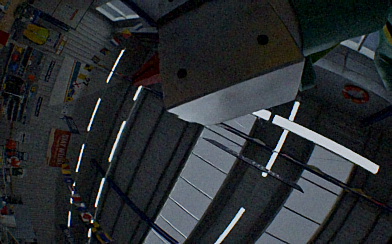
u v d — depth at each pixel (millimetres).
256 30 76
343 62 2002
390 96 1294
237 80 76
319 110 4137
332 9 61
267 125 4818
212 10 95
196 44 94
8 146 3070
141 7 3794
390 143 2376
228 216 4813
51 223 6085
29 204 4753
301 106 4524
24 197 4490
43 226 5561
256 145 4826
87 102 6696
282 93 98
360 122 3229
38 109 4717
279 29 70
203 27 94
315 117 4180
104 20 5659
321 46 86
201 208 5104
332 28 70
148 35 5895
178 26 106
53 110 5364
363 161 825
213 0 97
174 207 5595
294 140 4445
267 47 72
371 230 1864
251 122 5005
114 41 4365
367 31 66
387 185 2095
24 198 4506
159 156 6339
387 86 191
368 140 2868
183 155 5775
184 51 97
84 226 7926
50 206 6009
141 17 4138
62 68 5066
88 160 7707
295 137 4436
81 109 6546
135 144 6972
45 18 3379
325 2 61
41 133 5090
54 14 3153
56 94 5229
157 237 5613
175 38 104
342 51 1809
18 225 888
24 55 3452
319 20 69
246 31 79
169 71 99
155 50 7633
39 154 5182
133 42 7380
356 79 1719
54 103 5279
